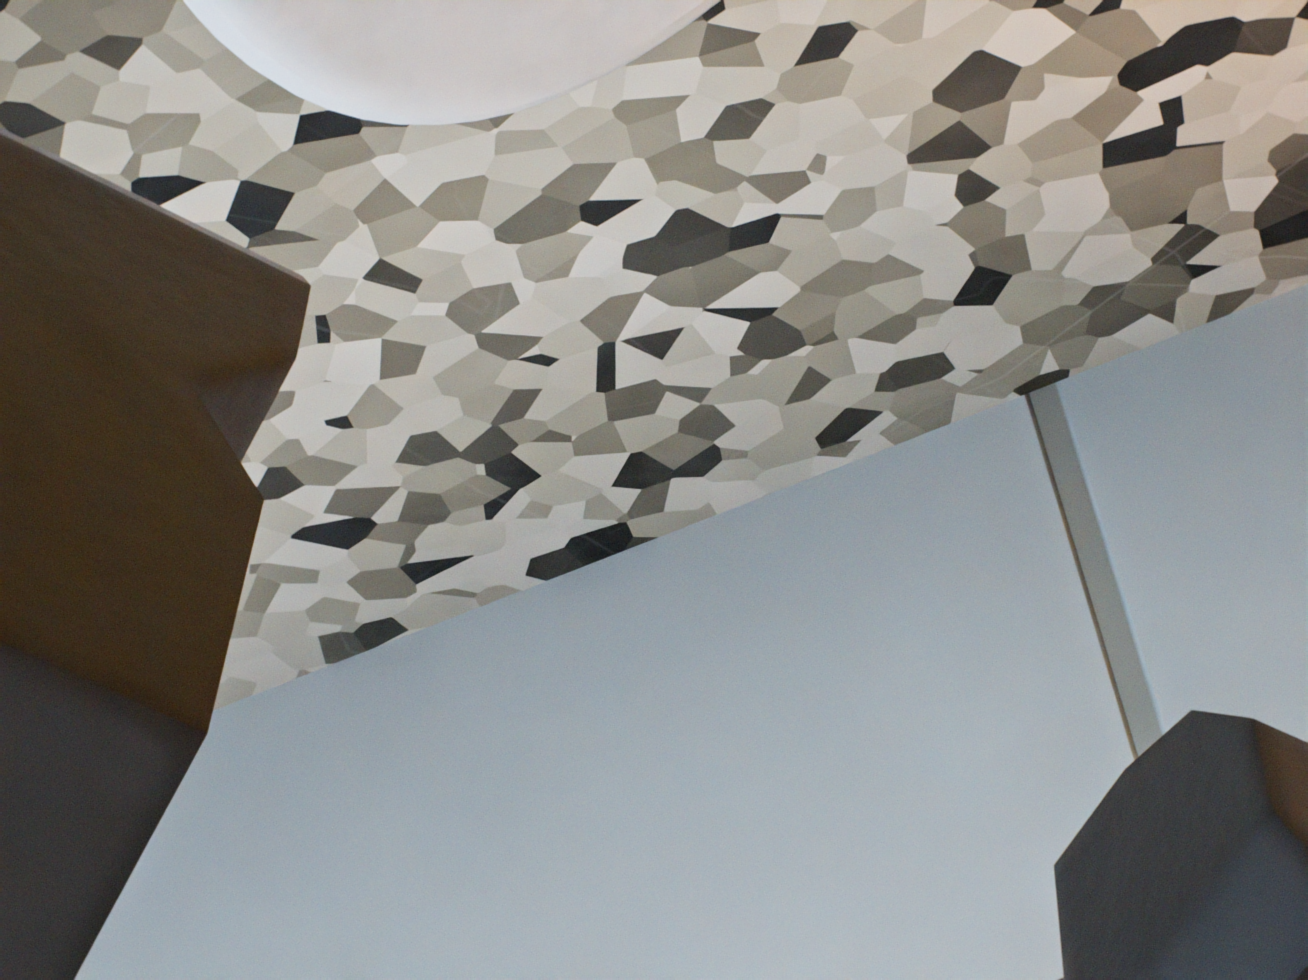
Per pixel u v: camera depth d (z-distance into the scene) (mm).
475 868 300
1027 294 287
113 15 238
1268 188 282
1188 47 265
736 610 301
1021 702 288
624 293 276
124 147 250
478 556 304
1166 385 295
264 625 306
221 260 62
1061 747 285
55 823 52
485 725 305
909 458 301
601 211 267
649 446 295
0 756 51
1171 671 285
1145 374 296
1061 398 298
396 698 310
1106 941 69
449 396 283
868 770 291
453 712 307
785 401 293
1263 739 67
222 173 255
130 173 252
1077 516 293
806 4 252
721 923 290
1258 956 65
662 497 302
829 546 300
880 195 272
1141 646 286
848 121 264
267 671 312
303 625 307
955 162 271
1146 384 296
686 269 275
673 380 288
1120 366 297
